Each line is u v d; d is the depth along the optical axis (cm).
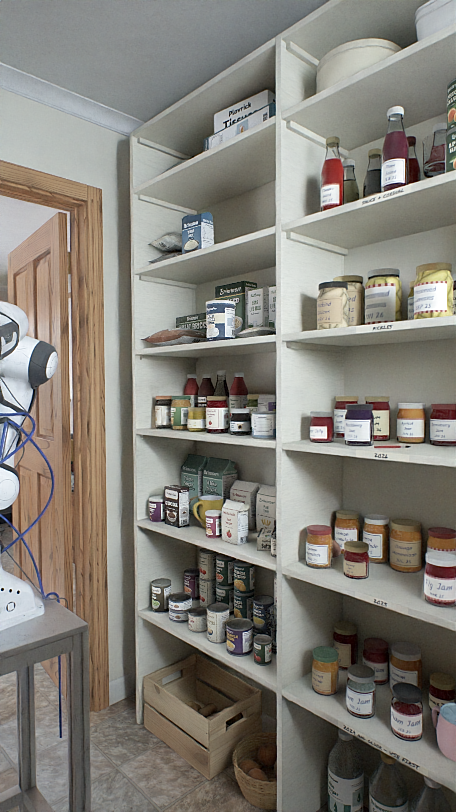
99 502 208.8
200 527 188.4
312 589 156.3
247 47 168.4
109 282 211.6
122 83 187.8
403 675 140.8
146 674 204.2
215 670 207.7
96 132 206.1
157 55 172.2
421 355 146.0
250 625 168.8
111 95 195.4
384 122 143.7
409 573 140.4
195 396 207.3
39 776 175.4
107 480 213.1
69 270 212.3
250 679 199.6
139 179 196.8
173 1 148.3
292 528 149.2
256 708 188.3
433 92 129.3
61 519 216.1
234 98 169.2
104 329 210.5
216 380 208.9
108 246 210.9
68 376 213.8
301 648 153.3
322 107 135.9
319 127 146.3
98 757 184.3
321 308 138.3
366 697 133.4
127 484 219.6
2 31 160.3
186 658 213.2
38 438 239.3
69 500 215.5
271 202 184.9
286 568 145.1
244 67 152.9
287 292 145.3
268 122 145.1
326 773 163.4
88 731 125.8
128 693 220.7
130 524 221.1
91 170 205.0
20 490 267.9
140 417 199.6
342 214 129.6
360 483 161.6
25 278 251.0
